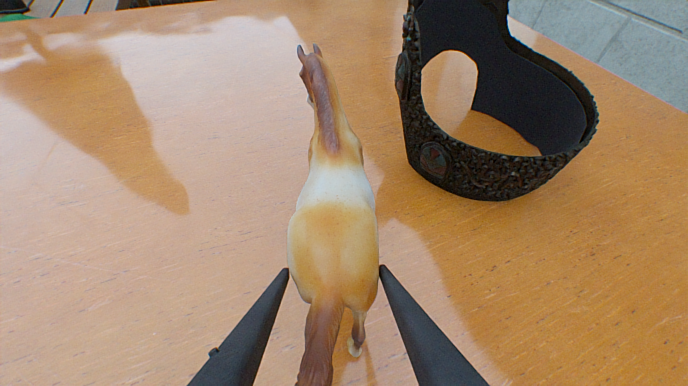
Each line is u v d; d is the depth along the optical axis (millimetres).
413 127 284
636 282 259
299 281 140
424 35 318
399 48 535
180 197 304
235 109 403
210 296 240
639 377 212
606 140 383
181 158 340
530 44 562
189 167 331
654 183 336
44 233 273
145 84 436
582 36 987
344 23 599
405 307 110
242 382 76
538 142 357
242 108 405
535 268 264
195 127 376
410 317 102
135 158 338
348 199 154
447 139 257
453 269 261
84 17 581
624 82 480
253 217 291
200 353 214
